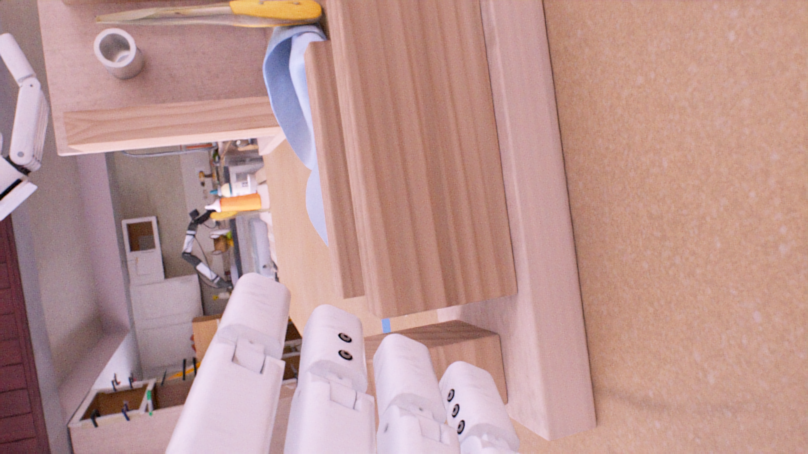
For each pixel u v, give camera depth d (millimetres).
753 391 128
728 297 131
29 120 382
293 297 1091
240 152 4581
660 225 149
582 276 186
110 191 6672
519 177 182
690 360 145
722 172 128
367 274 183
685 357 147
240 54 794
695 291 141
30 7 5405
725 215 129
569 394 185
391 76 178
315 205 436
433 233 180
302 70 481
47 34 724
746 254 125
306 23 494
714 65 127
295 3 493
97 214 6606
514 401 202
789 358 118
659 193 148
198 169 7549
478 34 186
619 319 170
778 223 117
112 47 736
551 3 182
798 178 111
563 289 185
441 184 181
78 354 5524
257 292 139
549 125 185
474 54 186
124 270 6889
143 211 7375
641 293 160
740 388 131
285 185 972
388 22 178
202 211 7586
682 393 149
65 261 5526
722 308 133
